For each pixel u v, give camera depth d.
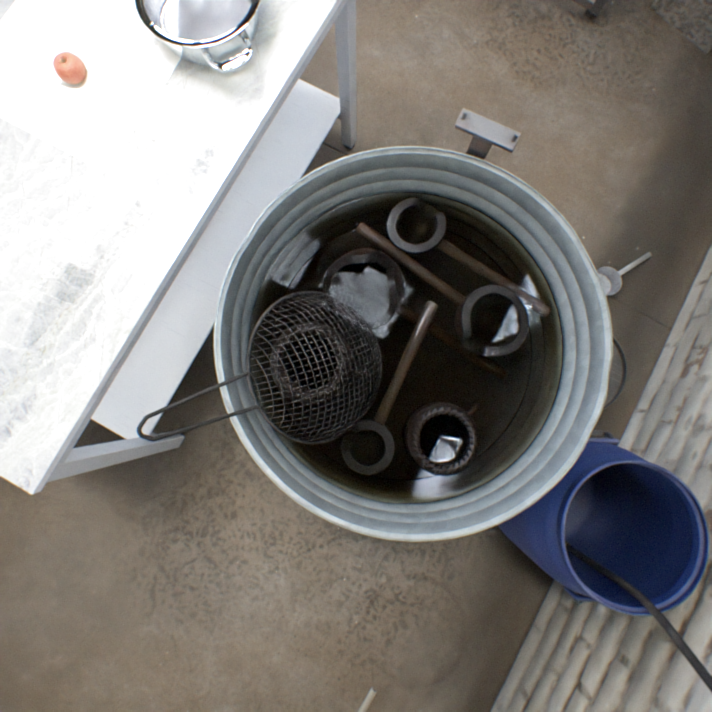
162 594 1.618
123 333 0.957
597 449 1.159
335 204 1.106
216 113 1.034
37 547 1.640
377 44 1.949
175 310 1.534
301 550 1.642
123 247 0.986
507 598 1.618
